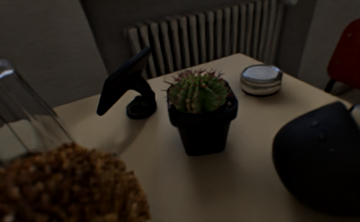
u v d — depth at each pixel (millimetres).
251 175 258
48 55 673
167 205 239
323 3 1046
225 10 910
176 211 232
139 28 808
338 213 178
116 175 157
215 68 526
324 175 167
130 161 301
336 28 1189
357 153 154
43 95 731
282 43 1301
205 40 996
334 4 1081
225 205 231
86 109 435
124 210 164
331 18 1128
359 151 154
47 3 603
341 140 163
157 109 404
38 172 135
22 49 636
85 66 737
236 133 323
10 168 143
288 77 446
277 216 215
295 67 1270
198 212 228
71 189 137
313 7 1045
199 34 958
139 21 915
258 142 302
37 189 125
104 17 852
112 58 952
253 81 384
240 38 1022
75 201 125
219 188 249
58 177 133
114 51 939
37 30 626
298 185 185
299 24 1149
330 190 166
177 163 288
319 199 176
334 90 1537
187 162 287
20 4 580
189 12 986
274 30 1143
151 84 494
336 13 1123
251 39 1099
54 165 141
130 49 964
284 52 1310
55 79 719
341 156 160
